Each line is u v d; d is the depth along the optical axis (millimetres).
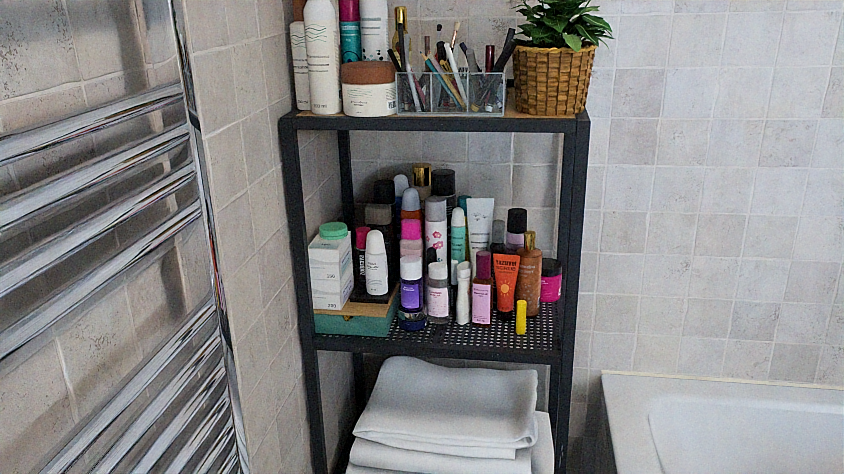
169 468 695
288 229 1211
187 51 684
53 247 506
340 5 1195
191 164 708
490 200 1368
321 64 1105
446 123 1085
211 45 895
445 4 1419
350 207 1531
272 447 1174
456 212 1351
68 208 630
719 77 1392
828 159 1419
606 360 1673
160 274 790
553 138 1489
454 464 1390
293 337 1259
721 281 1552
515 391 1525
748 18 1344
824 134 1403
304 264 1221
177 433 695
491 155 1524
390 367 1594
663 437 1579
